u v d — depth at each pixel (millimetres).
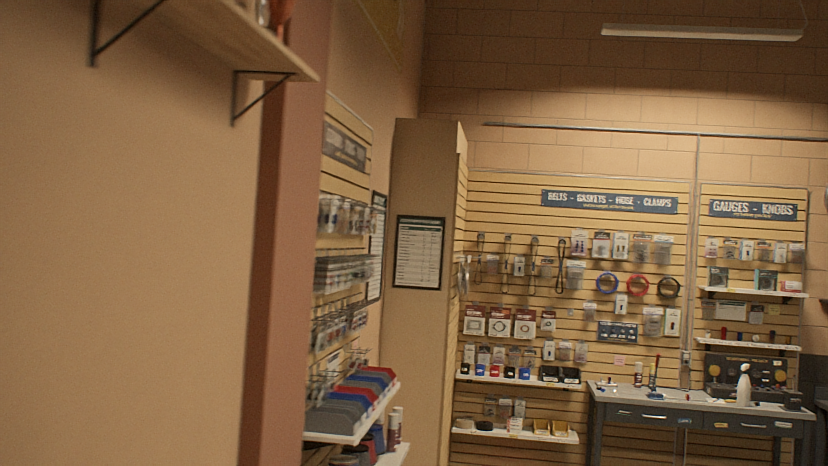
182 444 1900
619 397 5212
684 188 5782
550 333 5869
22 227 1221
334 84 3236
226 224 2102
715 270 5582
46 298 1297
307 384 3026
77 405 1414
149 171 1636
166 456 1812
